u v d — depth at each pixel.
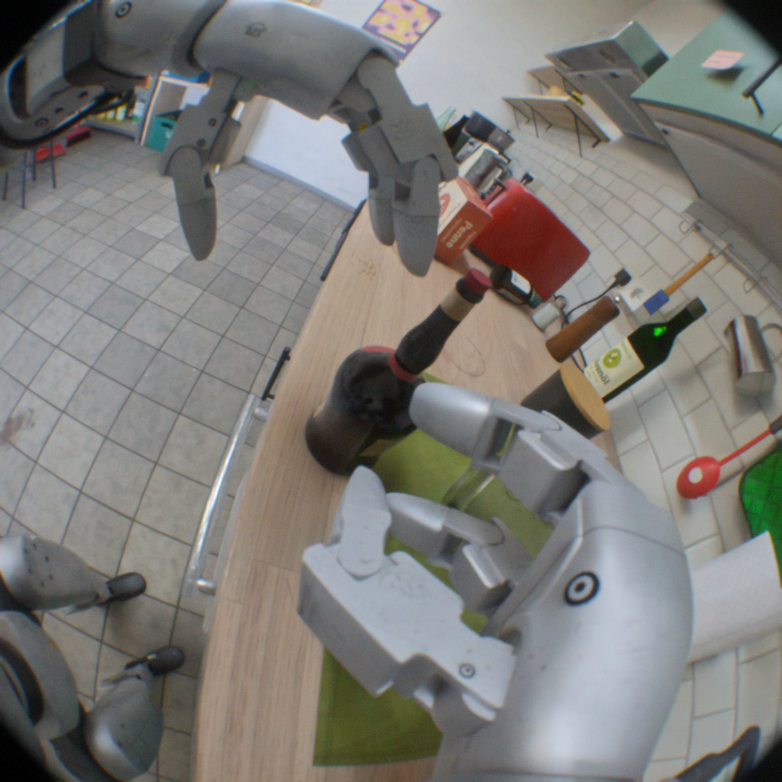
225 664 0.130
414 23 1.293
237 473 1.054
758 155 0.177
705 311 0.376
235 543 0.176
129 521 0.754
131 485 0.812
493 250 0.679
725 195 0.371
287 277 1.709
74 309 0.906
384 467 0.269
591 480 0.093
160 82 1.219
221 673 0.126
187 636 0.674
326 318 0.325
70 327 0.871
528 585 0.082
